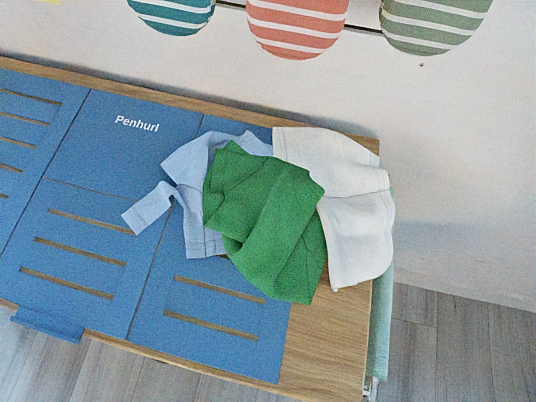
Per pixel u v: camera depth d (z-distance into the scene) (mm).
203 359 498
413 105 631
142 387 1160
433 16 374
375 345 574
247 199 592
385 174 627
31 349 1200
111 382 1163
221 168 618
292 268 555
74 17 658
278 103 712
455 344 1237
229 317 526
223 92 726
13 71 739
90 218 593
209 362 497
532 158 663
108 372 1178
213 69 679
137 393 1151
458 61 538
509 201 790
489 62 525
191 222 586
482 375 1189
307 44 387
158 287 543
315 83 644
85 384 1157
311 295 540
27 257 559
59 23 680
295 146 661
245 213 579
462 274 1183
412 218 956
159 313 526
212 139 658
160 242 576
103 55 724
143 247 572
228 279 551
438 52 408
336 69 578
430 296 1319
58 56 763
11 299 527
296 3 350
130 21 632
